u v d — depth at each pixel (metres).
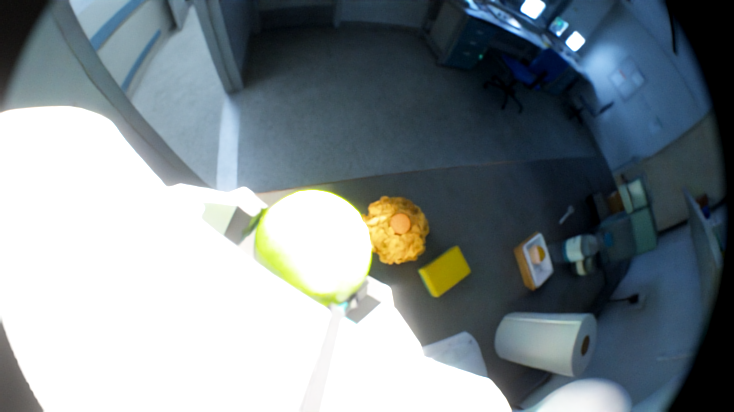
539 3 1.401
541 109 2.320
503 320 0.394
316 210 0.082
